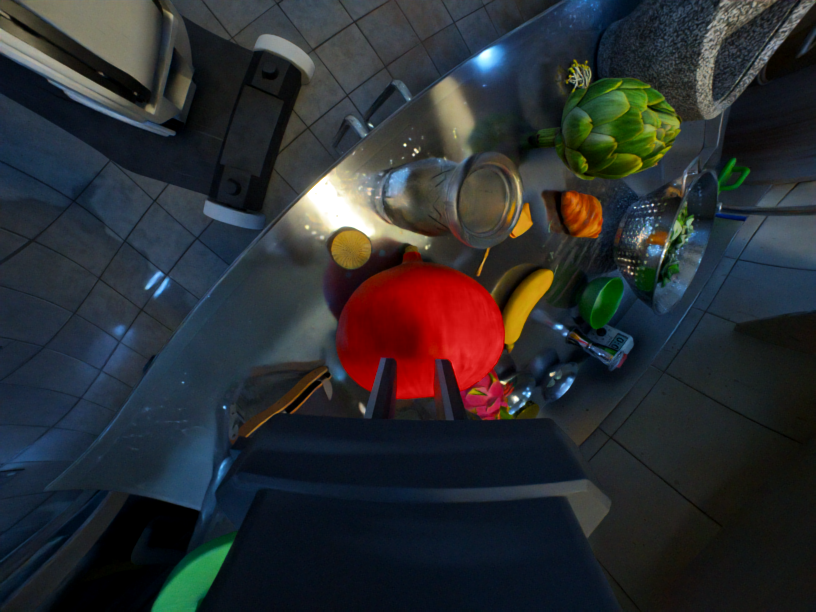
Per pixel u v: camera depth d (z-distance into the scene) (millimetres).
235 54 550
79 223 625
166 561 771
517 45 234
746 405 352
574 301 462
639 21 214
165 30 282
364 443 65
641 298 412
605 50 263
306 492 53
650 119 165
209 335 226
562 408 559
